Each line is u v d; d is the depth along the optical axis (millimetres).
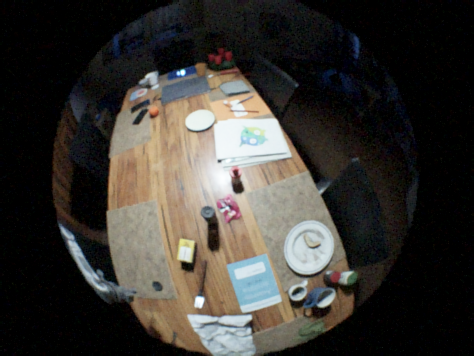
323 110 2076
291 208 656
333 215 650
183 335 373
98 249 614
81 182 1155
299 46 2527
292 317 428
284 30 1863
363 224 484
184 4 1164
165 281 514
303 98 2191
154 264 545
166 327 388
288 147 804
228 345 316
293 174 732
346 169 556
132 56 1800
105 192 1510
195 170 748
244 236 610
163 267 542
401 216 1240
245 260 561
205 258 569
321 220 625
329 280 454
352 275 421
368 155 1709
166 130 874
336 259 536
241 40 2265
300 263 534
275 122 861
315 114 2023
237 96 1000
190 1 1126
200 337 357
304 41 2405
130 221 628
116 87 2149
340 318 347
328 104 2158
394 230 1178
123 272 508
